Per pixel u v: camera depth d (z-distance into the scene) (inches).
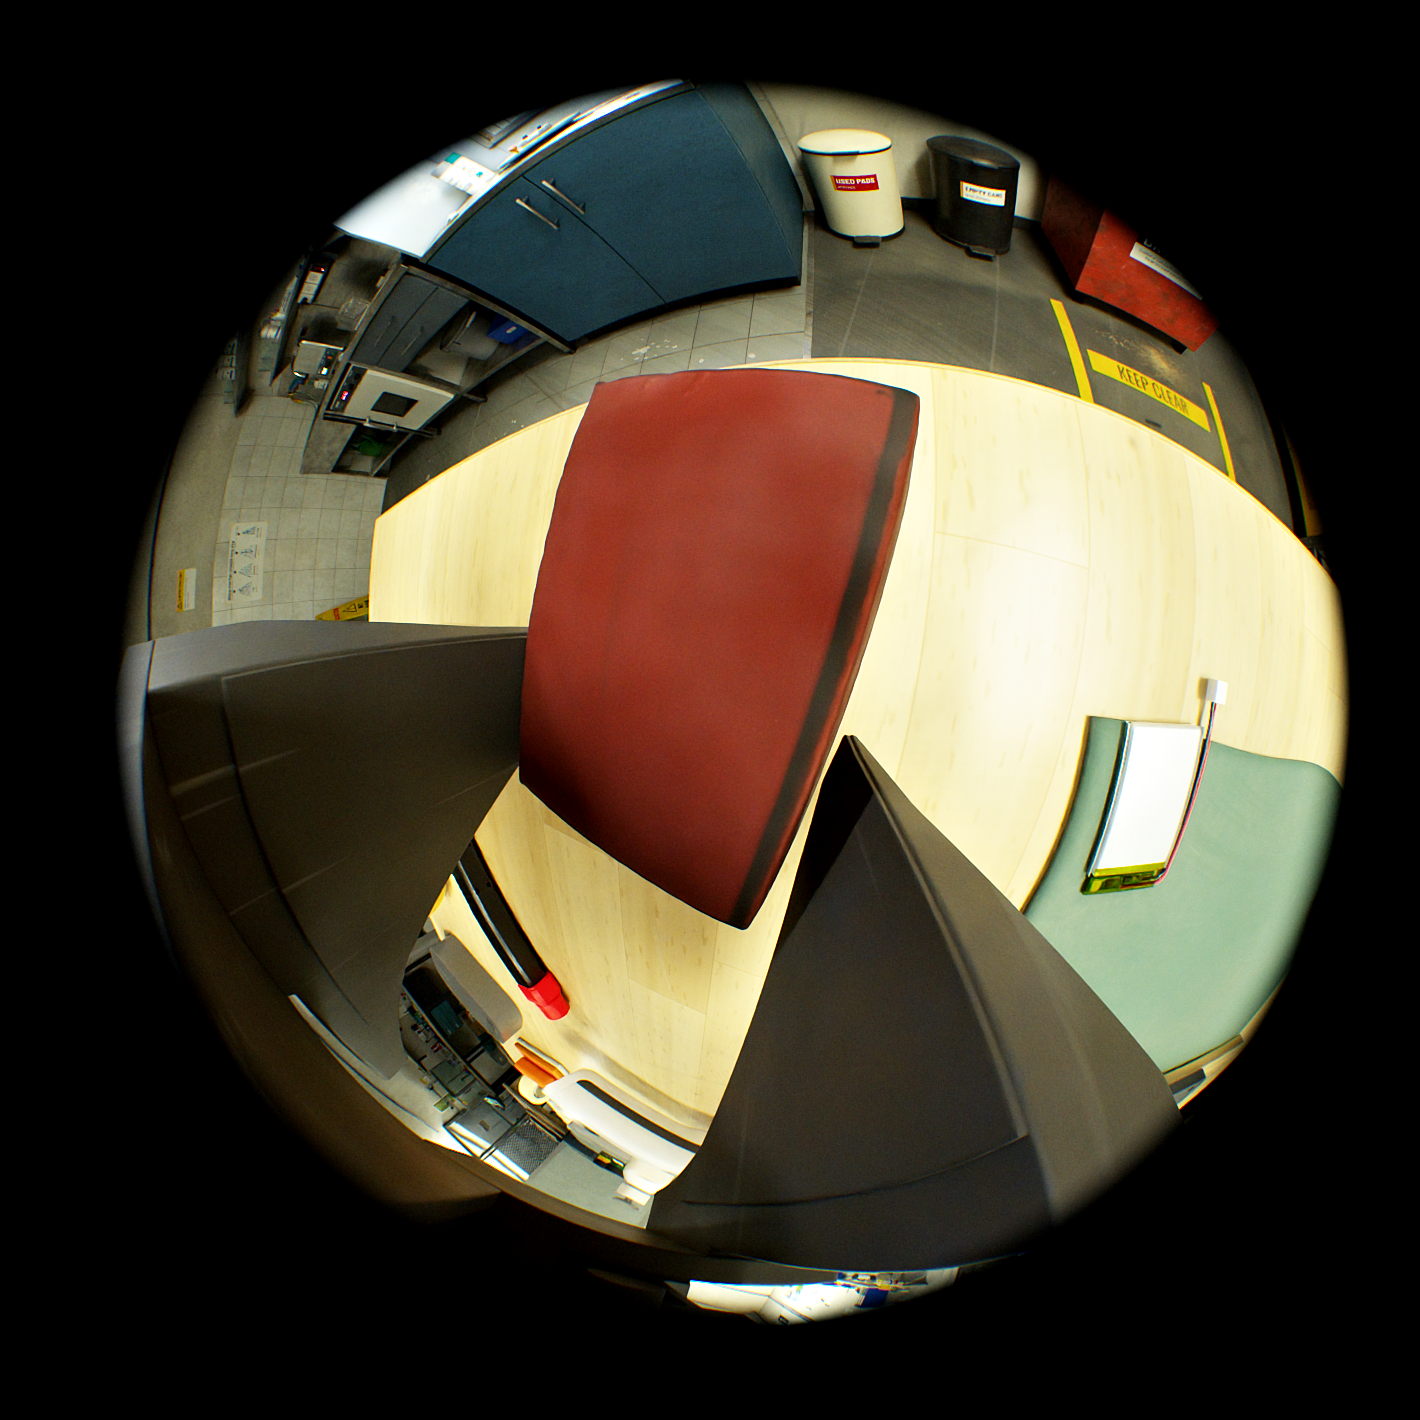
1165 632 1.98
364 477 68.20
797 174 14.14
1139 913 2.22
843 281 25.37
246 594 39.56
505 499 4.92
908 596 3.11
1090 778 2.50
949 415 2.55
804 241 24.57
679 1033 5.70
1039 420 2.16
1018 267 14.62
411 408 42.78
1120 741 2.31
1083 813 2.55
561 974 6.95
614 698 2.02
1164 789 2.00
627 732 2.02
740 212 14.87
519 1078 67.04
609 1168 13.37
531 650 2.24
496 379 49.26
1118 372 14.66
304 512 51.94
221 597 30.53
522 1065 9.86
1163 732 1.98
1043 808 2.84
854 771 2.25
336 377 21.49
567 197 9.91
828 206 17.08
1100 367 15.83
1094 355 15.55
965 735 3.11
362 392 29.87
